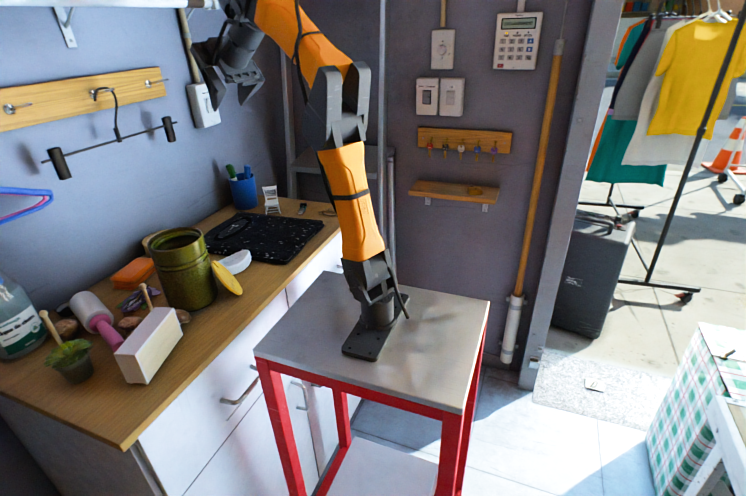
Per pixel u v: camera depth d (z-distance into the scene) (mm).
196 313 841
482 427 1558
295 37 616
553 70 1150
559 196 1275
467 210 1517
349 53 1402
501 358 1713
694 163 2099
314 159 1498
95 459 709
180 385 673
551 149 1304
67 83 823
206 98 1140
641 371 1756
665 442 1287
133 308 847
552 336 1975
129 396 656
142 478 659
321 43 612
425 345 741
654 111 2051
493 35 1212
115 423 611
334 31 1384
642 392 1656
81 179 894
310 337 773
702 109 1902
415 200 1579
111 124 938
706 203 3222
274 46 1447
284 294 937
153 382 680
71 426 622
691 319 2033
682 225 2913
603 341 1927
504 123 1321
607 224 1711
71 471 814
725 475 1088
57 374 705
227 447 821
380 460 1117
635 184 3632
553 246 1361
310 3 1369
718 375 1047
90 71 875
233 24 711
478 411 1623
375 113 1471
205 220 1245
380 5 1185
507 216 1469
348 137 662
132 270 946
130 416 621
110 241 982
